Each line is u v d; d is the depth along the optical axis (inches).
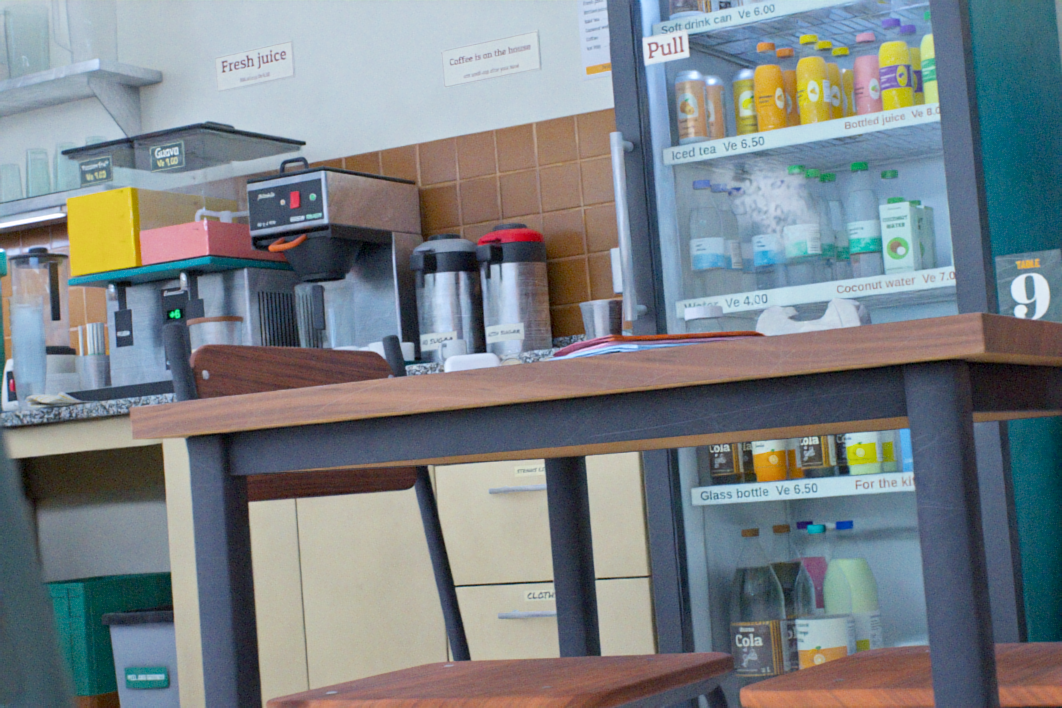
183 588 167.86
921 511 60.39
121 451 201.02
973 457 60.80
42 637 17.11
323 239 172.40
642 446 83.20
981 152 135.19
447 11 184.45
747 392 63.64
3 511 17.25
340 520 159.90
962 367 60.76
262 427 71.67
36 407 173.51
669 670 80.38
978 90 135.48
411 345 162.59
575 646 96.44
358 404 68.65
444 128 184.35
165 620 172.25
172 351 81.26
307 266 173.59
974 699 59.48
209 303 180.15
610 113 175.29
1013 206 139.54
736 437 78.89
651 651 145.72
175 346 81.26
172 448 168.77
